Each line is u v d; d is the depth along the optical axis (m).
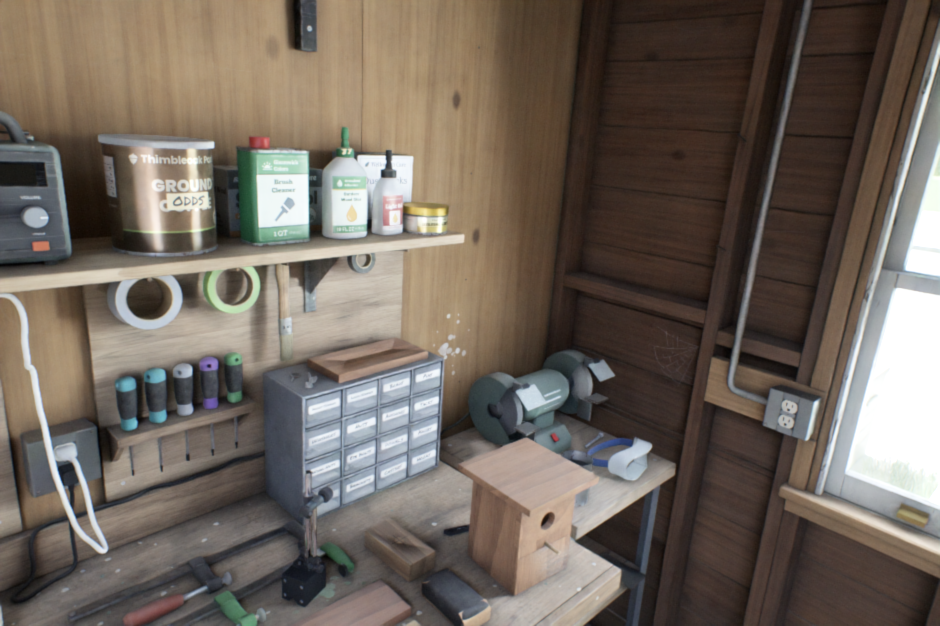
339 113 1.393
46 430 0.949
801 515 1.631
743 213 1.653
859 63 1.486
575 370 1.884
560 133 1.929
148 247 0.991
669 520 2.031
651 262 1.930
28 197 0.860
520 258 1.945
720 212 1.759
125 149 0.950
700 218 1.802
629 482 1.681
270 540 1.304
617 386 2.088
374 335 1.603
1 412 1.086
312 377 1.332
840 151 1.538
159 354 1.241
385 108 1.472
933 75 1.342
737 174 1.624
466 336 1.862
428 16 1.493
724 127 1.717
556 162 1.950
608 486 1.655
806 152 1.589
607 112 1.956
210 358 1.277
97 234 1.126
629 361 2.040
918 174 1.426
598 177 2.013
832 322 1.512
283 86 1.292
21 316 0.903
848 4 1.486
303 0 1.253
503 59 1.691
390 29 1.431
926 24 1.319
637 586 1.897
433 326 1.757
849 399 1.553
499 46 1.670
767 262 1.693
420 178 1.595
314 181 1.268
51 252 0.893
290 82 1.300
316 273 1.403
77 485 1.210
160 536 1.298
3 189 0.842
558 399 1.790
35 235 0.876
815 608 1.756
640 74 1.862
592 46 1.872
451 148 1.641
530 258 1.979
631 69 1.879
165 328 1.236
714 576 1.953
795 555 1.726
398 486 1.518
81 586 1.159
